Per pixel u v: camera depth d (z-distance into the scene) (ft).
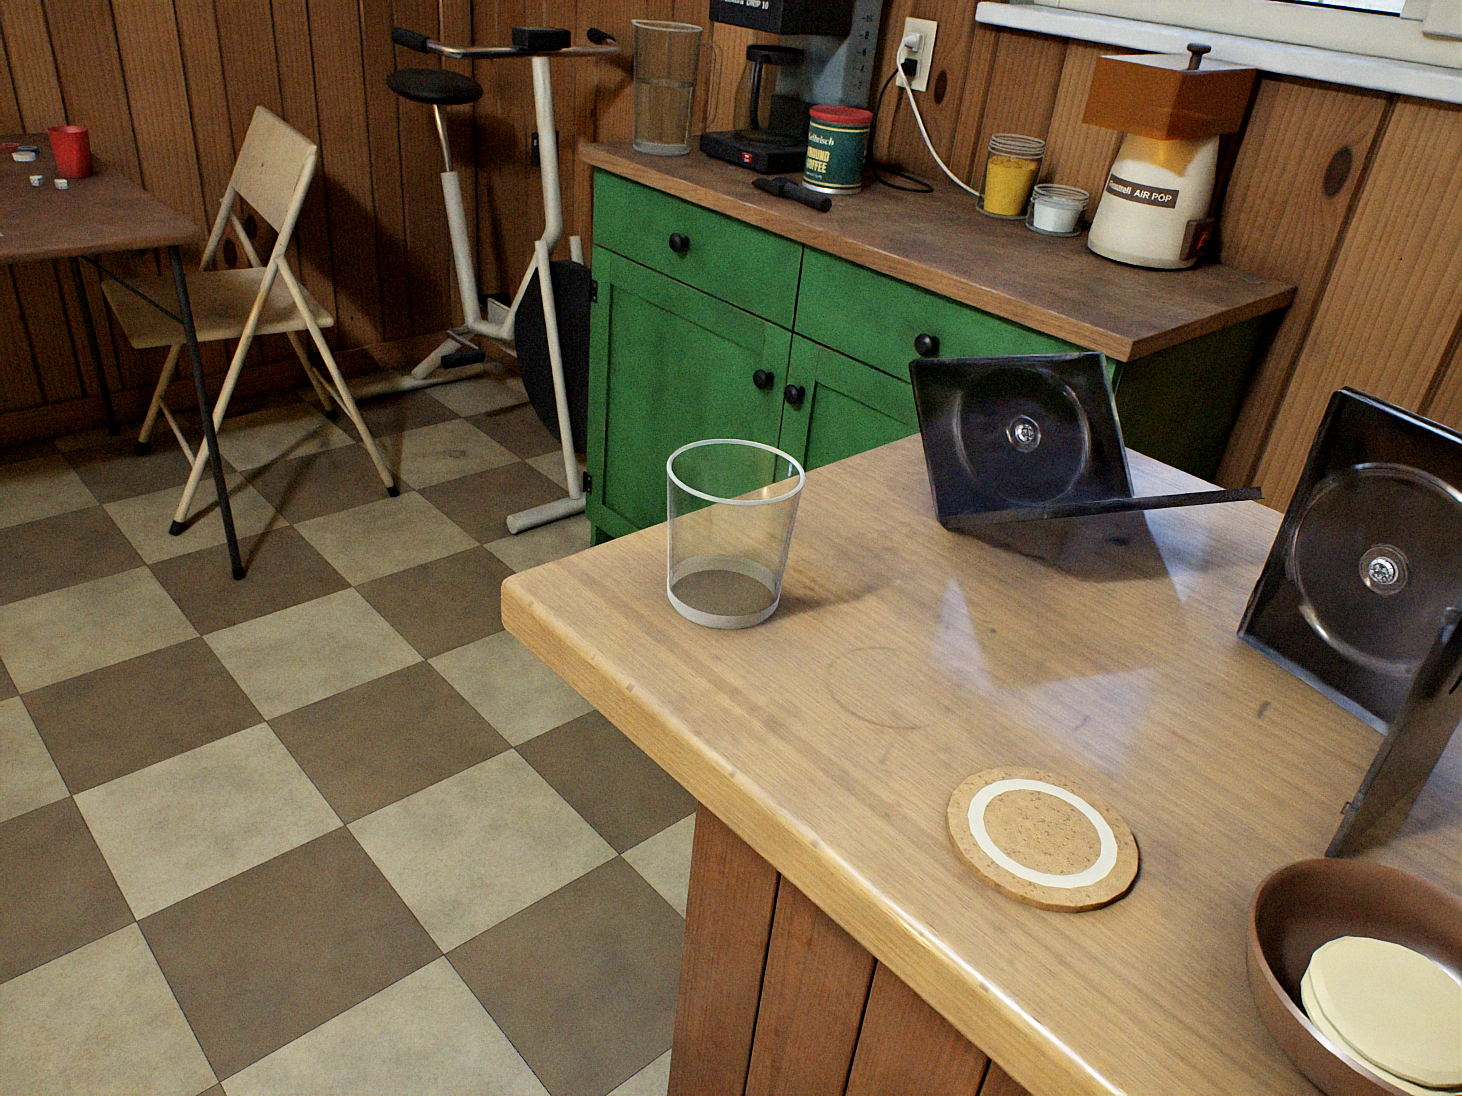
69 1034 4.481
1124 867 1.650
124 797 5.610
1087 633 2.222
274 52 8.720
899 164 6.709
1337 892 1.523
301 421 9.497
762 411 6.122
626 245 6.617
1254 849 1.731
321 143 9.298
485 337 11.067
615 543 2.365
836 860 1.645
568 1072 4.527
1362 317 5.021
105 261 8.562
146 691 6.321
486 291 10.863
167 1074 4.371
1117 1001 1.461
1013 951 1.518
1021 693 2.029
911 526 2.546
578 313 7.899
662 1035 4.710
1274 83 5.018
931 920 1.552
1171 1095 1.349
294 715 6.254
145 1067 4.388
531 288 8.284
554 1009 4.773
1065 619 2.260
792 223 5.456
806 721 1.906
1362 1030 1.333
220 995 4.692
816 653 2.082
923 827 1.709
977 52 6.098
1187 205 5.042
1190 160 4.961
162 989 4.693
